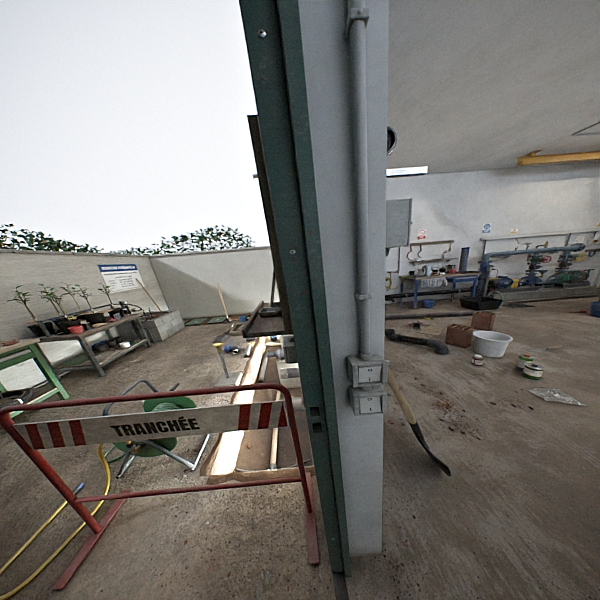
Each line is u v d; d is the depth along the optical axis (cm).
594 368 176.5
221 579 74.4
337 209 35.8
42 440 71.5
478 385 166.9
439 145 276.2
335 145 32.5
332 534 65.2
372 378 44.1
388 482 101.5
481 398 152.4
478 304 352.2
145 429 71.8
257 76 26.8
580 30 138.1
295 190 31.5
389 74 160.2
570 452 108.8
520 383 165.2
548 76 174.7
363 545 74.9
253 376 235.4
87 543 86.8
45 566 81.5
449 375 183.1
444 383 172.7
